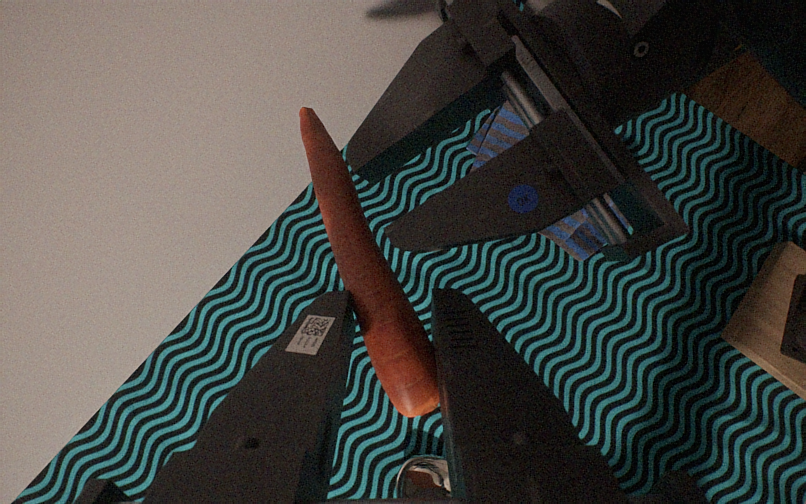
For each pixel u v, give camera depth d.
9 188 0.145
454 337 0.115
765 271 0.361
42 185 0.155
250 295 0.357
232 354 0.345
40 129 0.140
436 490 0.321
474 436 0.084
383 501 0.076
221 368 0.342
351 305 0.144
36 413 0.259
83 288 0.215
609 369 0.347
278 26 0.203
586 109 0.115
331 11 0.231
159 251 0.251
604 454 0.332
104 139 0.164
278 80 0.234
